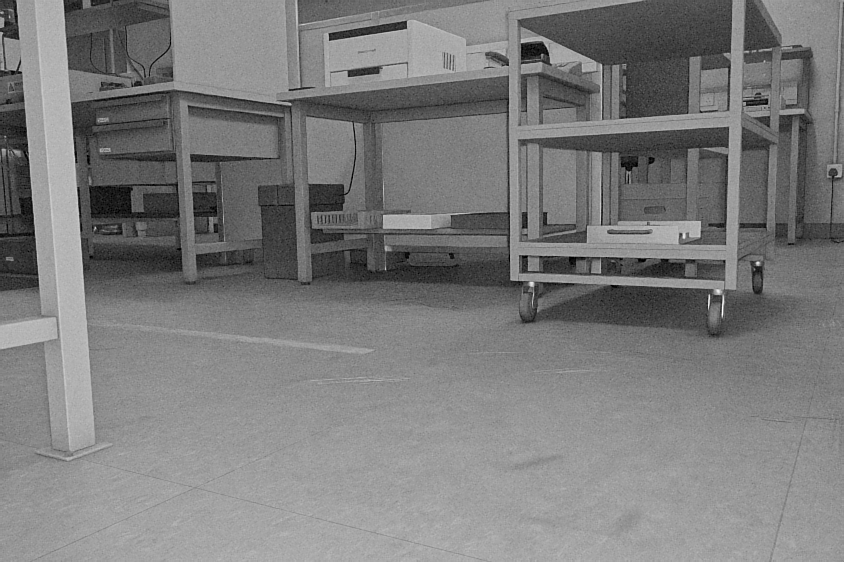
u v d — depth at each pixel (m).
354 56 2.761
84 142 4.558
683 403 1.198
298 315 2.188
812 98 5.046
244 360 1.588
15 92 3.507
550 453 0.980
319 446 1.027
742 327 1.849
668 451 0.978
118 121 3.138
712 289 1.758
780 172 5.193
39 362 1.611
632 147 2.386
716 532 0.744
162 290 2.877
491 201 3.127
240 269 3.685
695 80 2.669
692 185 2.713
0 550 0.737
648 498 0.829
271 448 1.023
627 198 2.906
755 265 2.405
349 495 0.855
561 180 2.964
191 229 3.051
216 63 3.104
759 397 1.223
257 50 3.308
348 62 2.777
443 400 1.245
